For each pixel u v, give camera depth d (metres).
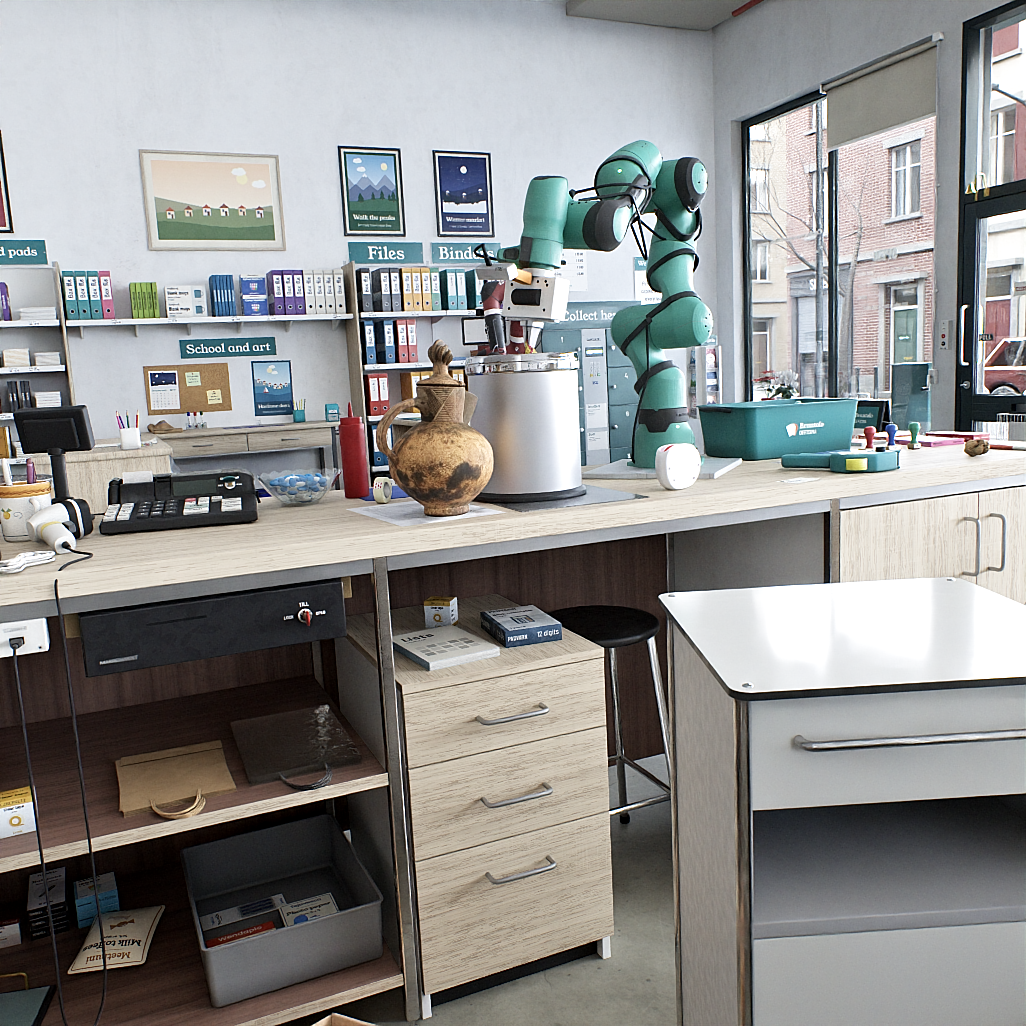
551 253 1.855
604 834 1.875
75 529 1.634
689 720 1.263
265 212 7.044
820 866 1.124
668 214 2.212
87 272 6.381
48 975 1.763
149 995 1.690
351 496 2.062
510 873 1.798
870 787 0.998
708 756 1.158
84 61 6.456
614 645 2.079
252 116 6.935
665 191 2.159
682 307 2.150
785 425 2.414
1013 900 1.035
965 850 1.143
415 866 1.715
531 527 1.696
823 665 1.026
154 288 6.556
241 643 1.522
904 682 0.961
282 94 7.001
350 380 7.427
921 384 7.022
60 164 6.472
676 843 1.395
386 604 1.615
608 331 7.811
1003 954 1.033
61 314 6.257
